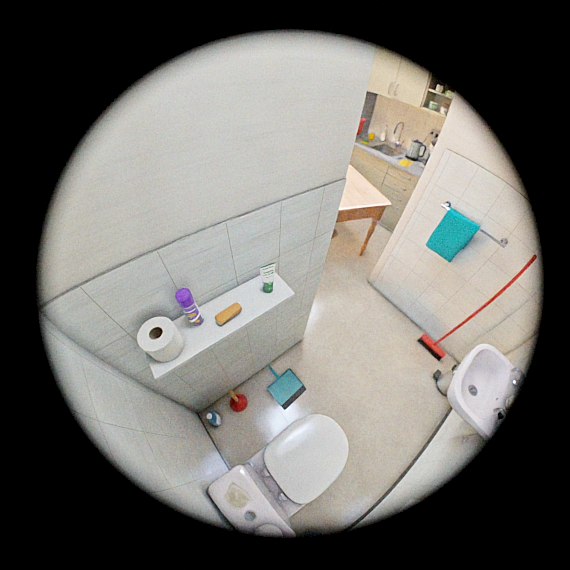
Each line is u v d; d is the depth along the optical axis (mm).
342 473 1397
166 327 629
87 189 360
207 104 401
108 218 422
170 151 419
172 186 471
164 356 626
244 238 716
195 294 741
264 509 714
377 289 2423
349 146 743
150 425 711
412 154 2578
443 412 1668
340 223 3156
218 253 687
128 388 722
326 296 2338
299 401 1693
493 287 1434
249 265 824
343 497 1299
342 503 1273
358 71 545
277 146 572
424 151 2515
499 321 1484
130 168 391
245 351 1353
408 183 2544
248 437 1511
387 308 2294
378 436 1556
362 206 2067
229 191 575
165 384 1001
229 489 750
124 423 553
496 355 1127
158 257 558
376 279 2367
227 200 590
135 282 559
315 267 1197
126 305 584
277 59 411
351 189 2258
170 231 541
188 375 1089
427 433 1568
